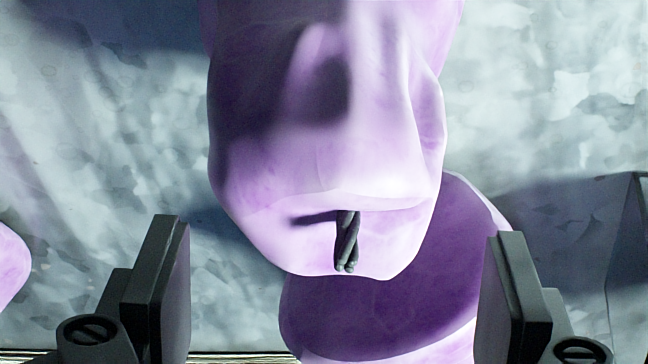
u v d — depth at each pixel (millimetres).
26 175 440
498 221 379
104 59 390
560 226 441
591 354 171
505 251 200
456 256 374
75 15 375
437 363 368
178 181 436
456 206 386
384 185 263
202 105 404
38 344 536
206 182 435
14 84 402
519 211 436
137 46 384
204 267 477
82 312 511
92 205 451
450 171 401
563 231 444
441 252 377
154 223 205
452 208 386
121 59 389
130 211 452
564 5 358
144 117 410
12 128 420
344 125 264
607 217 435
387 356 367
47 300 506
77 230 464
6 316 519
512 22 365
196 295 493
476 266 368
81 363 161
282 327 398
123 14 373
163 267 190
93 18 376
